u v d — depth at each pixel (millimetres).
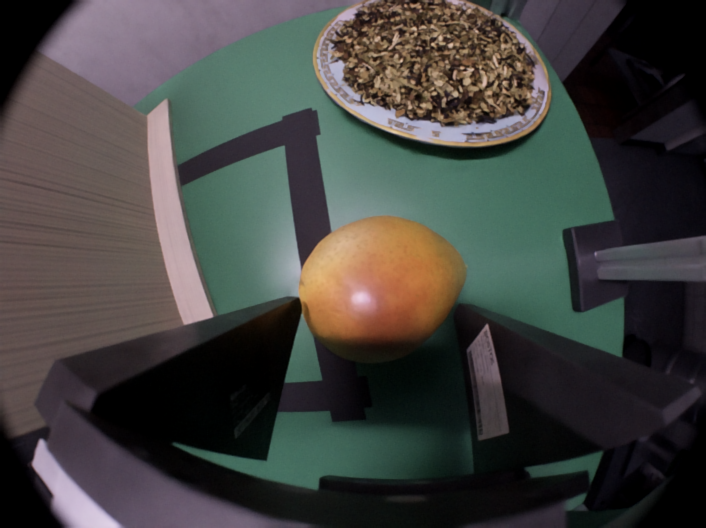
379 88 131
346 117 153
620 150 776
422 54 114
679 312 662
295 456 154
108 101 111
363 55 124
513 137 118
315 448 152
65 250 72
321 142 155
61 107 64
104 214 105
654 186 723
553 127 130
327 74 137
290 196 157
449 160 143
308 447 153
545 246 132
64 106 67
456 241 142
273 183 159
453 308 141
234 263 162
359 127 151
